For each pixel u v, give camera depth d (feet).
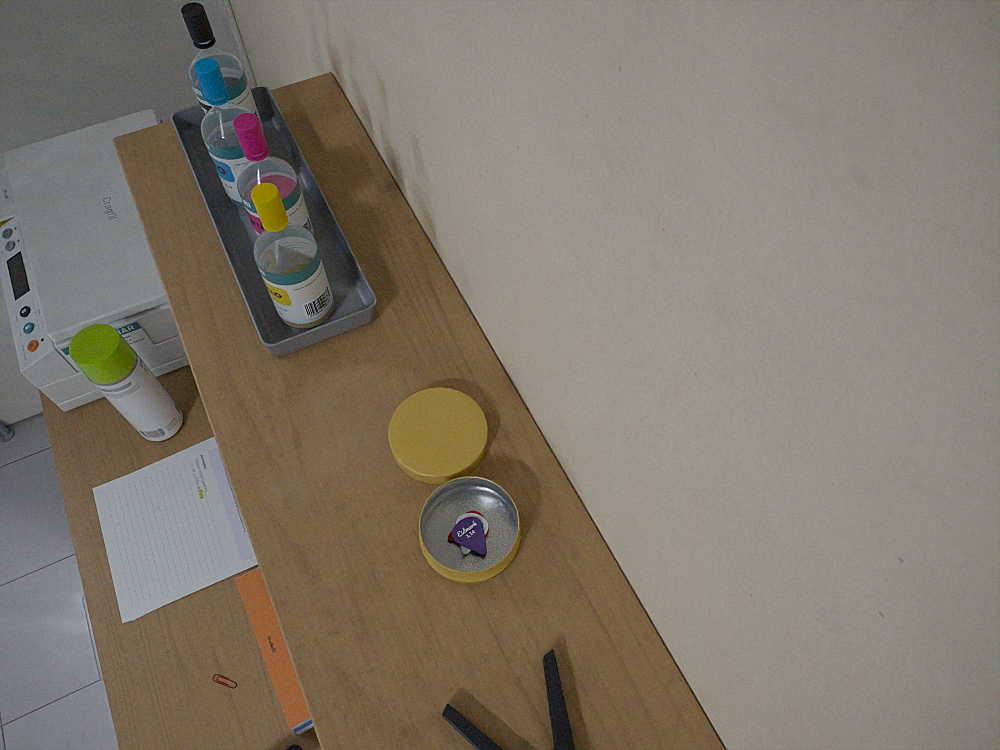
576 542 1.545
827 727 0.956
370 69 1.810
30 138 4.578
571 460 1.548
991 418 0.531
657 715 1.384
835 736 0.946
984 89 0.442
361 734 1.361
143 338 3.570
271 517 1.562
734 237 0.726
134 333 3.516
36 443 6.384
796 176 0.615
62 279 3.457
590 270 1.075
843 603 0.806
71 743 5.247
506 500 1.547
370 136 2.122
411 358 1.760
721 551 1.042
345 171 2.057
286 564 1.514
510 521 1.559
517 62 1.024
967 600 0.627
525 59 0.997
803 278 0.657
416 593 1.488
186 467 3.613
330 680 1.406
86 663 5.511
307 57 2.571
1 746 5.232
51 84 4.386
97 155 3.853
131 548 3.412
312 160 2.076
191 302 1.831
